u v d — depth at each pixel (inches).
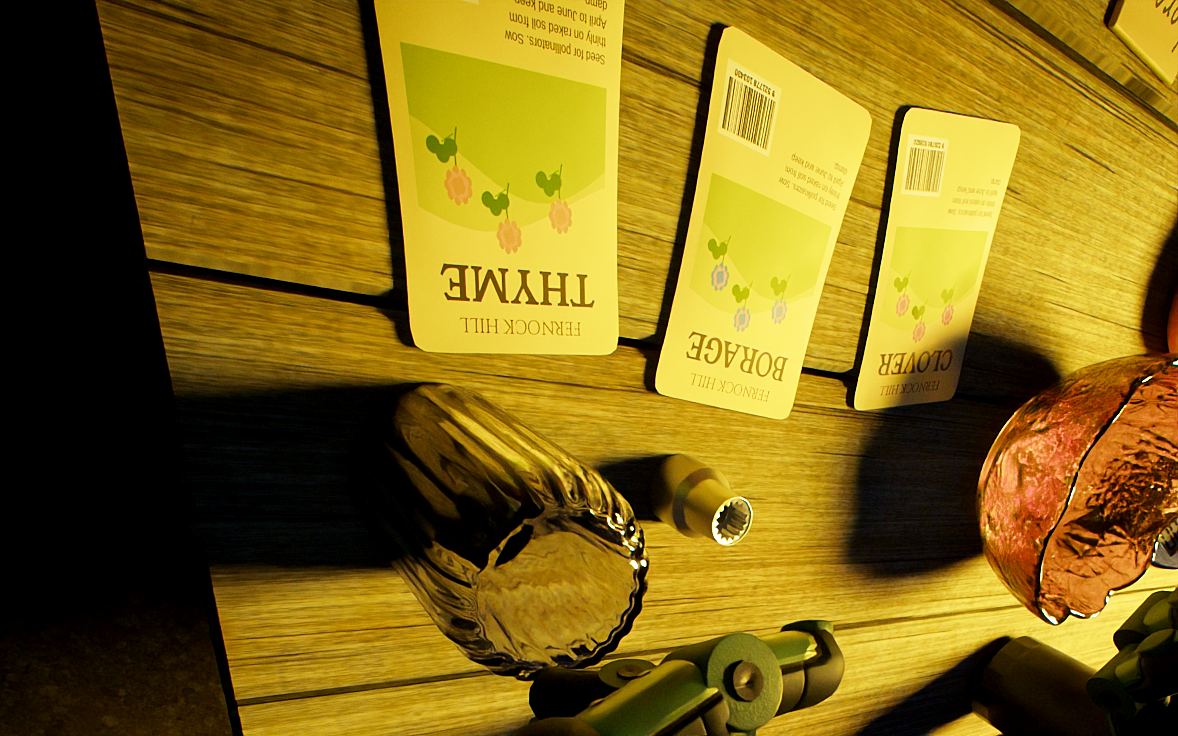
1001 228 13.02
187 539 34.31
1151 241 15.54
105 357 29.32
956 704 22.35
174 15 6.43
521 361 9.68
